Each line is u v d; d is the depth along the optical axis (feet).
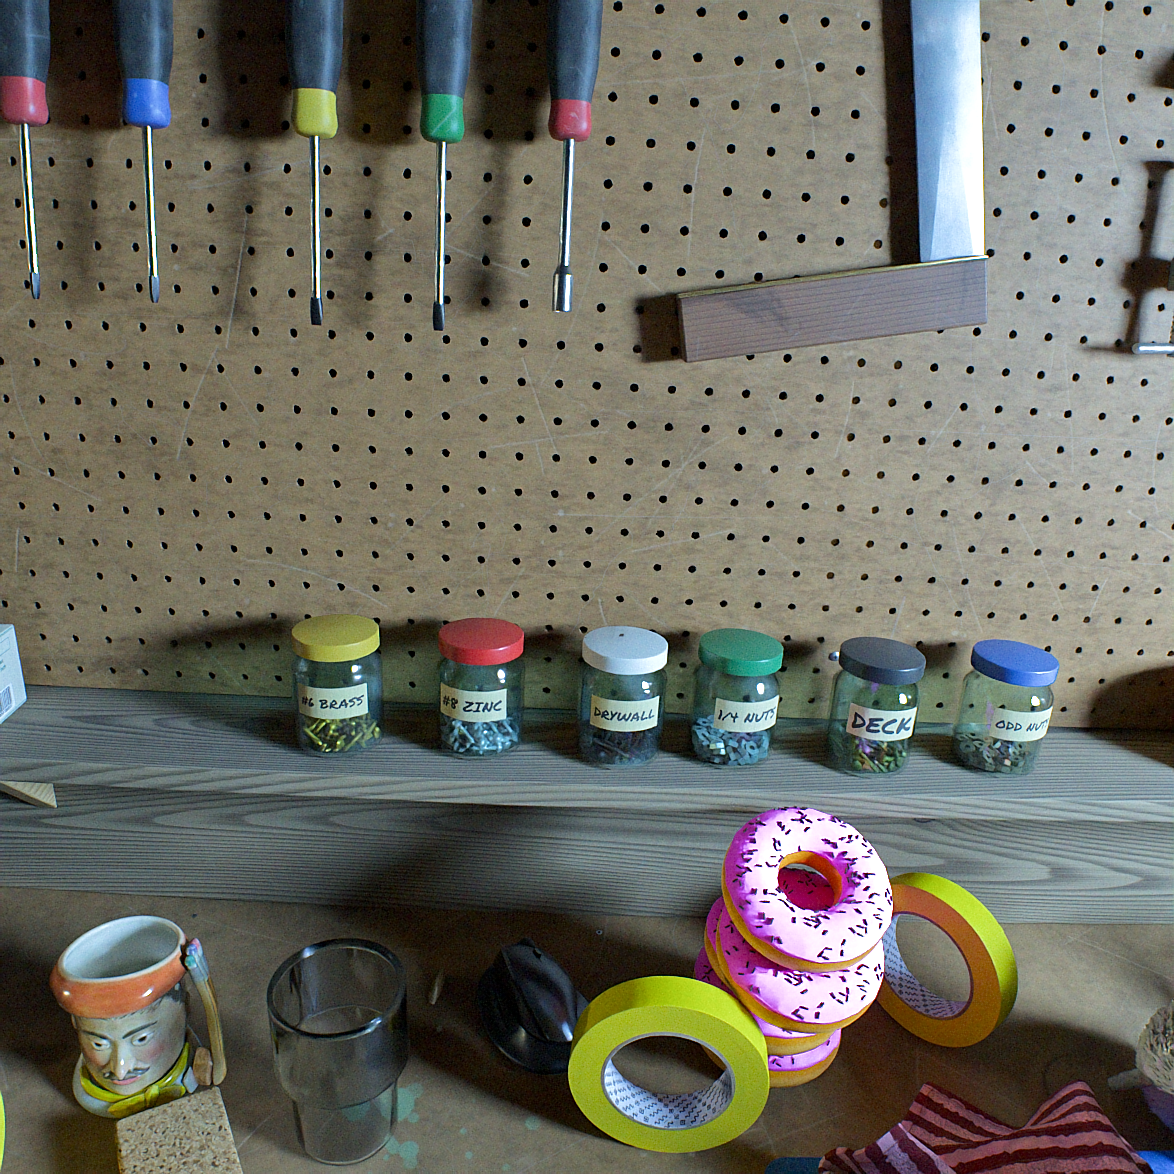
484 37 1.756
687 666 2.229
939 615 2.194
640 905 2.485
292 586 2.142
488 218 2.114
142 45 1.641
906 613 2.191
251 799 2.351
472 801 1.967
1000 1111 1.939
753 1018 1.764
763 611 2.183
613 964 2.326
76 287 1.901
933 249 1.863
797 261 1.911
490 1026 2.080
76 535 2.090
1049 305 1.948
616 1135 1.815
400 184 1.846
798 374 1.992
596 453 2.046
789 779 2.024
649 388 1.998
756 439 2.040
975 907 2.010
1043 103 1.808
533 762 2.037
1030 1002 2.254
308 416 2.006
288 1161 1.747
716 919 1.986
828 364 1.986
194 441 2.020
